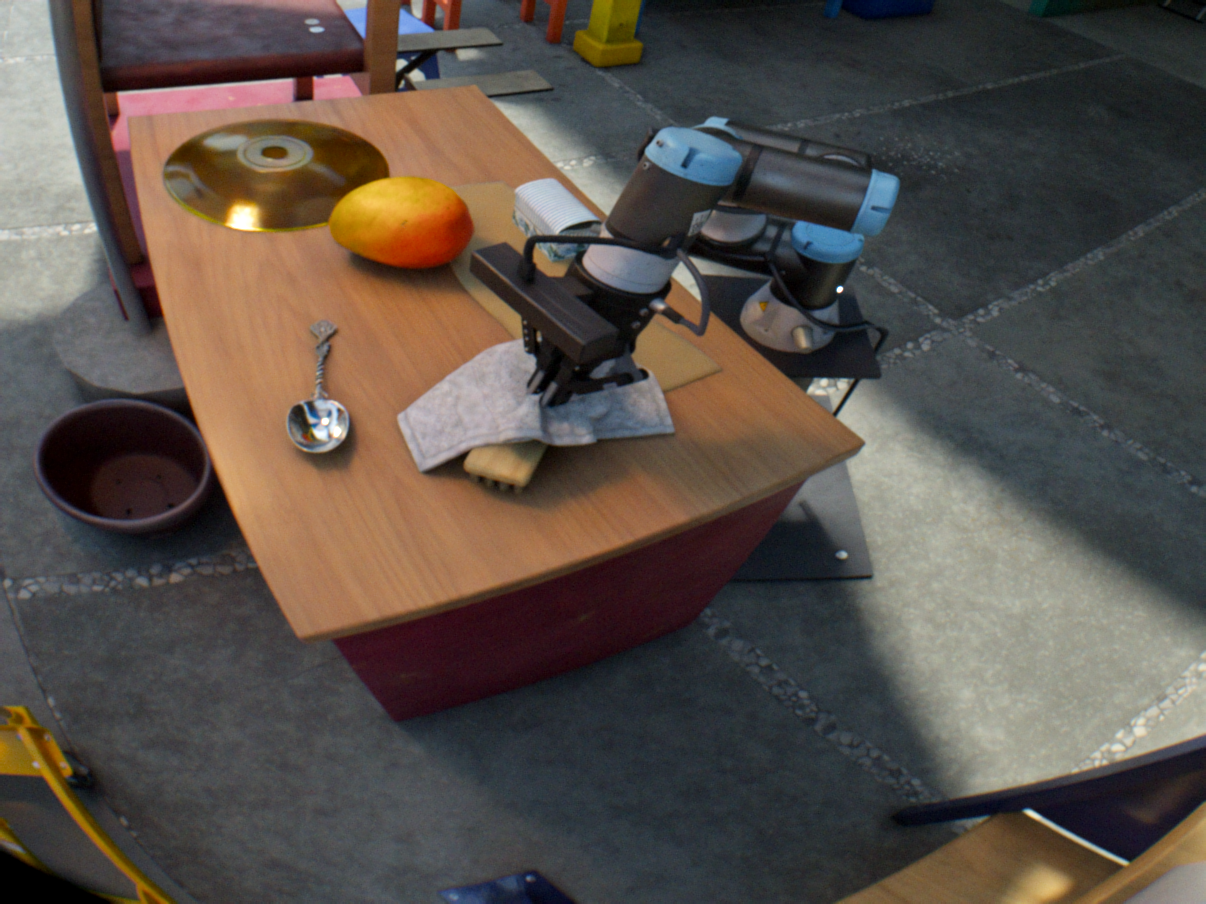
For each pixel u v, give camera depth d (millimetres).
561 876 404
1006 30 4276
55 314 1275
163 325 1198
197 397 575
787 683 833
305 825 406
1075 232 2334
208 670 650
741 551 774
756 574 1053
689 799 587
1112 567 1084
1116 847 314
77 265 1434
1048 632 936
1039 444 1433
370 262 826
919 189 2484
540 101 2665
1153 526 1186
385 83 1361
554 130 2494
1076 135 3061
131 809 313
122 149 1544
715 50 3352
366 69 1353
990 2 4772
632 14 3001
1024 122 3115
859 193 620
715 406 707
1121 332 1847
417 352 708
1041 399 1579
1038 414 1529
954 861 347
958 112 3118
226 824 357
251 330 678
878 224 616
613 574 611
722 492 598
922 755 680
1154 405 1565
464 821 489
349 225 784
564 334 502
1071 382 1643
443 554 482
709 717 754
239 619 766
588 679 805
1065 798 376
